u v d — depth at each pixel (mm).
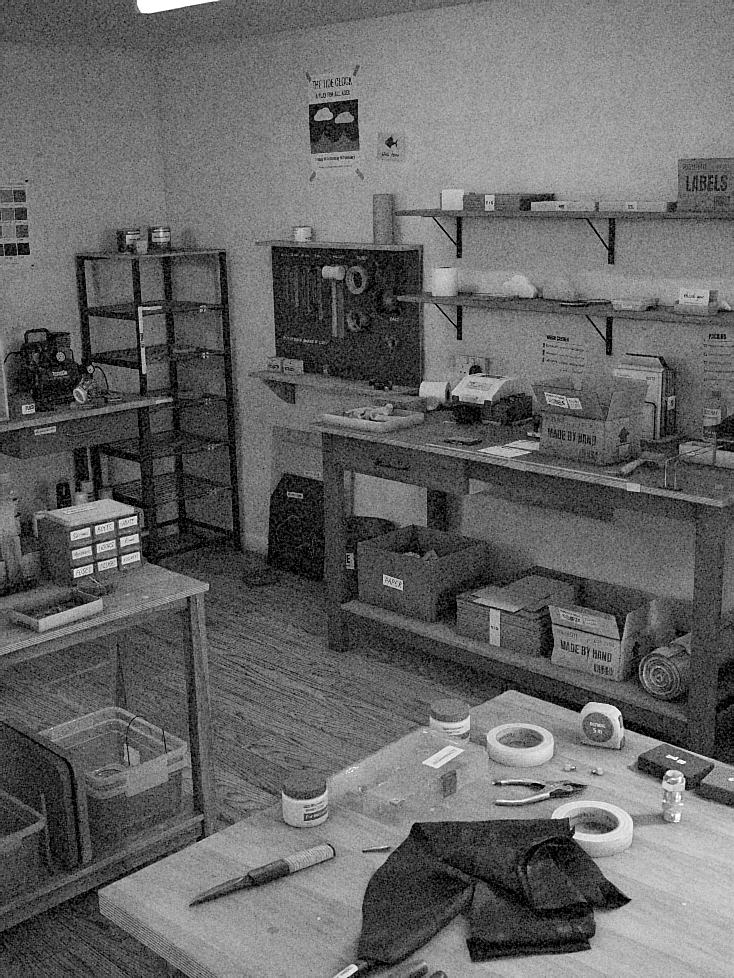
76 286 5722
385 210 4852
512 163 4475
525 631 4110
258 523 5969
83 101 5591
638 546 4407
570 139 4278
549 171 4367
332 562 4638
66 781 2876
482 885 1606
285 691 4371
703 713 3581
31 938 2970
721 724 3673
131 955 2896
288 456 5646
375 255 5016
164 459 6247
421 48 4673
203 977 1493
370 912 1581
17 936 2979
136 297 5381
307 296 5357
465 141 4609
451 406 4480
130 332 5976
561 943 1507
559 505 4627
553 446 3903
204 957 1500
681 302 3885
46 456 5754
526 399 4454
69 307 5713
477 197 4337
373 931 1528
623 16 4038
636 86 4055
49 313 5644
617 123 4133
